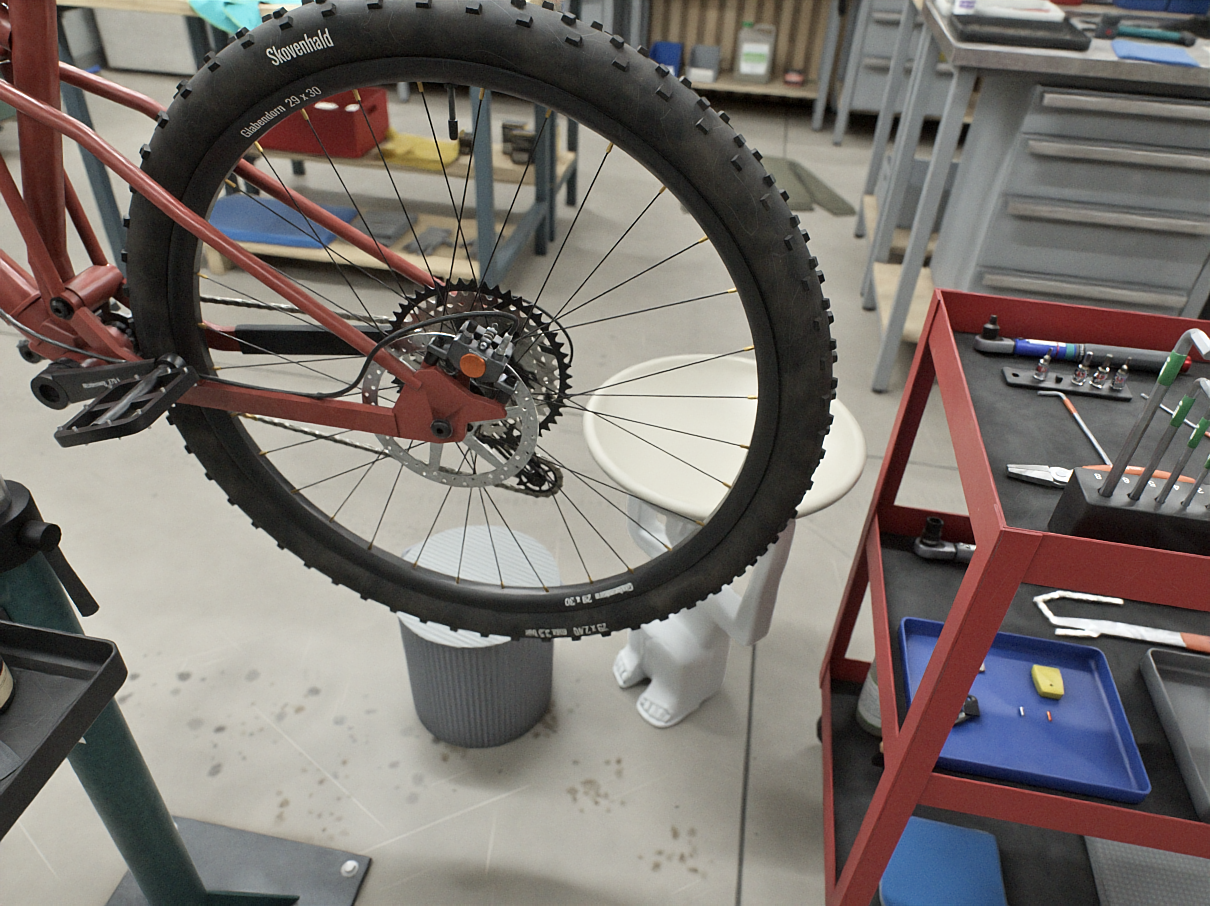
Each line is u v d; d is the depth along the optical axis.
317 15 0.689
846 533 1.937
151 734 1.456
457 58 0.695
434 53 0.693
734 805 1.397
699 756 1.467
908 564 1.193
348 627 1.660
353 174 3.605
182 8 2.094
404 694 1.542
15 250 2.902
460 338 0.774
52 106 0.796
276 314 2.627
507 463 0.872
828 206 3.520
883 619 1.052
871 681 1.316
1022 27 2.004
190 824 1.323
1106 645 1.090
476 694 1.367
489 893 1.269
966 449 0.814
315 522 1.048
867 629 1.711
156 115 0.830
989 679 1.035
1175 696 1.027
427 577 1.074
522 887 1.278
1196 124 1.878
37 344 0.944
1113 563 0.683
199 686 1.537
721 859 1.325
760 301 0.765
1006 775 0.920
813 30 4.477
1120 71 1.807
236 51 0.718
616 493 2.015
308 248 2.729
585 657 1.626
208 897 1.121
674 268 3.005
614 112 0.692
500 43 0.669
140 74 4.680
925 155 4.127
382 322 0.947
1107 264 2.086
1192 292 2.088
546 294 2.807
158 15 4.456
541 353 0.903
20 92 0.754
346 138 3.076
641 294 2.836
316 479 2.010
